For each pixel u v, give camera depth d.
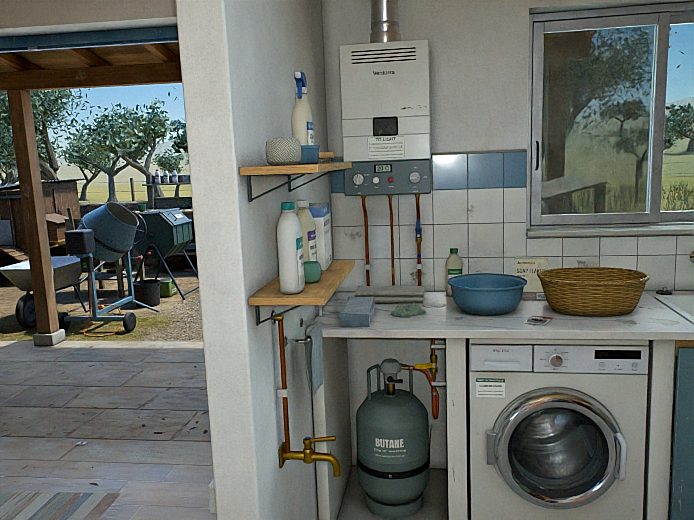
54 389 4.188
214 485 1.662
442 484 2.722
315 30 2.455
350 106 2.429
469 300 2.270
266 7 1.772
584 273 2.437
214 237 1.523
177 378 4.300
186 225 6.986
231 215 1.507
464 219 2.653
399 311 2.321
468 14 2.520
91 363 4.708
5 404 3.961
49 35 2.960
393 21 2.416
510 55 2.523
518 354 2.142
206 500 2.734
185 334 5.404
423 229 2.686
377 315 2.352
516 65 2.526
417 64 2.366
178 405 3.819
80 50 4.589
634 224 2.672
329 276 1.801
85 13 2.753
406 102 2.395
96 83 4.805
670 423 2.107
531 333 2.079
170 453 3.190
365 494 2.665
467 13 2.520
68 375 4.458
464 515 2.273
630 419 2.127
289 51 2.030
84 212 9.215
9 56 4.721
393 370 2.466
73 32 2.943
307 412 2.220
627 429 2.135
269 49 1.795
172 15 2.698
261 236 1.689
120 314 5.883
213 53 1.447
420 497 2.535
